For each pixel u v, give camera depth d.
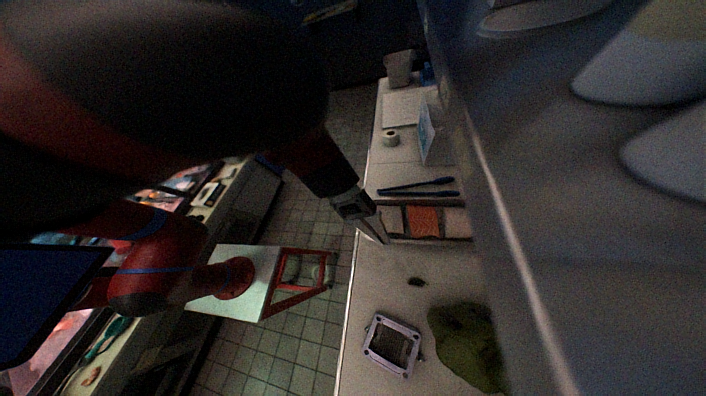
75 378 0.654
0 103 0.051
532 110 0.123
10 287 0.280
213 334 1.240
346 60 2.544
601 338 0.059
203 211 1.025
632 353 0.056
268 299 0.631
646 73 0.092
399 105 0.814
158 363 0.913
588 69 0.112
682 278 0.062
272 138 0.094
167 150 0.072
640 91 0.098
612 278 0.067
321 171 0.210
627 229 0.074
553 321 0.064
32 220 0.081
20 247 0.293
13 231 0.085
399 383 0.328
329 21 2.132
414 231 0.439
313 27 2.205
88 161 0.067
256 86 0.073
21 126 0.055
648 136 0.080
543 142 0.107
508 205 0.091
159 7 0.058
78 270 0.342
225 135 0.079
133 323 0.724
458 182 0.534
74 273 0.338
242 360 1.118
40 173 0.062
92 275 0.357
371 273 0.449
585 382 0.055
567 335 0.062
